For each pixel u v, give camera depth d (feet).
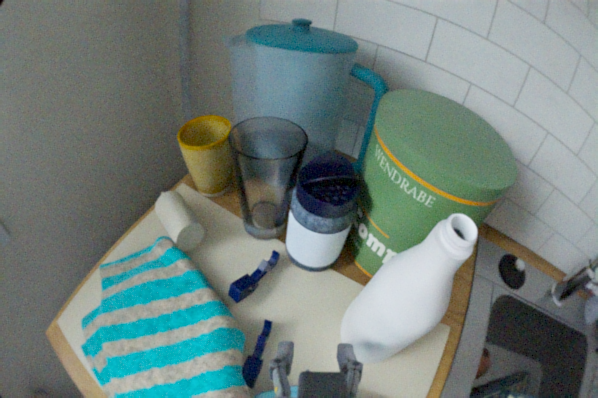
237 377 0.689
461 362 0.883
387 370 0.879
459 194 0.670
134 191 2.378
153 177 2.566
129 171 2.217
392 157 0.775
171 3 1.516
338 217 0.904
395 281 0.656
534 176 1.062
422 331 0.609
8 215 0.972
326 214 0.885
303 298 1.066
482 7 0.730
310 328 0.984
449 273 0.581
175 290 0.925
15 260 1.079
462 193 0.665
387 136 0.767
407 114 0.825
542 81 0.759
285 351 0.614
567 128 0.786
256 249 1.195
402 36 1.045
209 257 1.141
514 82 0.865
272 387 0.813
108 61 1.458
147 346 0.751
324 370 0.874
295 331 0.971
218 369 0.691
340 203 0.867
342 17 1.121
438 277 0.590
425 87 1.159
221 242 1.198
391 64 1.174
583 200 0.888
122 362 0.682
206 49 1.707
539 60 0.708
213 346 0.755
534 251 1.303
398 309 0.621
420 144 0.718
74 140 1.488
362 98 1.390
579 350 0.834
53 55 0.941
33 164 1.151
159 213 1.101
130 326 0.788
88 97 1.450
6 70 0.545
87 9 0.984
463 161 0.695
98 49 1.307
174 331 0.816
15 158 0.949
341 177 0.836
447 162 0.680
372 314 0.679
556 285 1.071
